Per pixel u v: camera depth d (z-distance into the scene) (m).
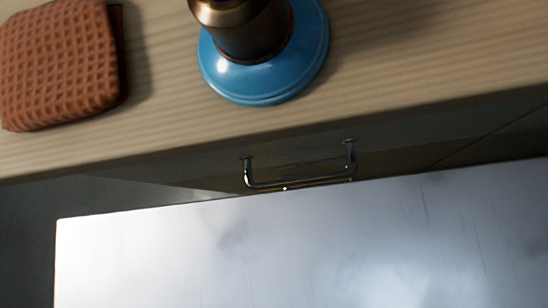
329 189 0.268
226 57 0.179
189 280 0.280
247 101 0.191
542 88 0.172
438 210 0.246
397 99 0.178
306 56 0.180
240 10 0.141
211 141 0.202
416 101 0.177
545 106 0.273
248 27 0.147
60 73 0.215
